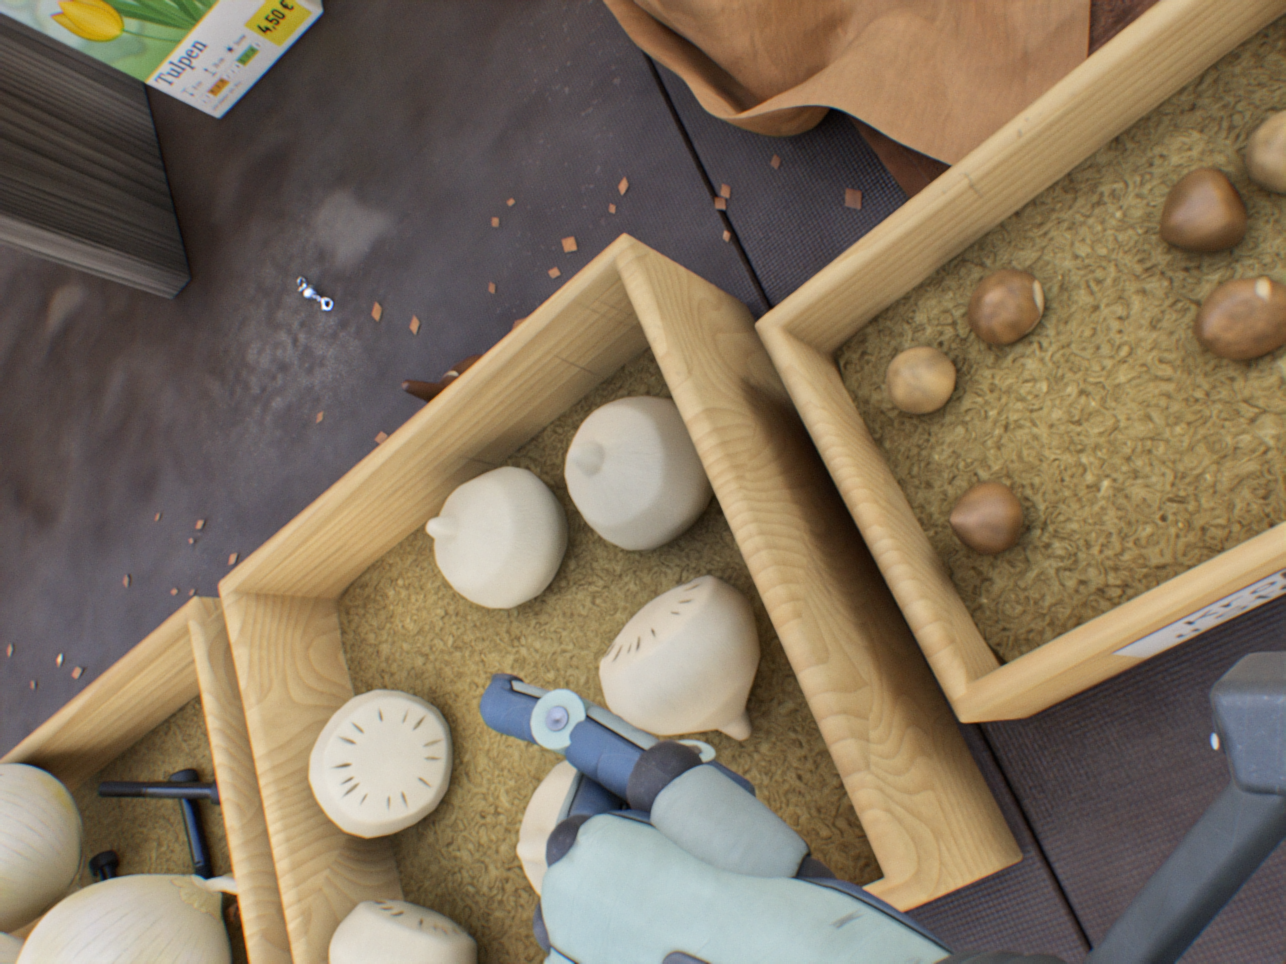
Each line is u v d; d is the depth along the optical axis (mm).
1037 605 321
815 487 377
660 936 204
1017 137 314
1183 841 165
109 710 536
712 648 324
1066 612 317
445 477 449
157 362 692
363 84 605
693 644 324
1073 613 316
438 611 459
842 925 195
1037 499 324
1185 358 305
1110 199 325
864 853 336
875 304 362
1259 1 301
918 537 339
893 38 376
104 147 683
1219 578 266
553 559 405
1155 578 305
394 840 459
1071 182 336
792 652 303
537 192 513
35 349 790
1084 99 308
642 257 365
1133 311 315
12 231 604
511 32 539
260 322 633
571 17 515
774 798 353
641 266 360
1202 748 316
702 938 201
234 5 616
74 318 763
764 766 357
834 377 369
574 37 512
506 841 417
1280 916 301
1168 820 319
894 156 399
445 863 436
